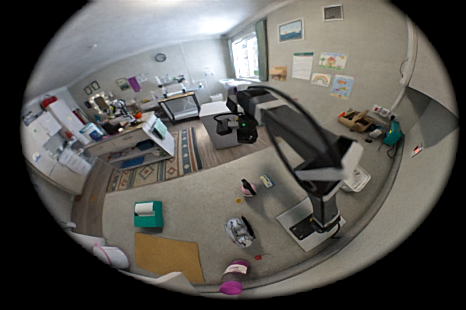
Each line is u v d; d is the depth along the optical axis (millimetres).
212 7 732
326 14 432
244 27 1520
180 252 152
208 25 1355
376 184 272
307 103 1362
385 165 330
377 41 289
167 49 1938
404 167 202
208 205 353
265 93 230
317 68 971
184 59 2303
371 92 595
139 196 363
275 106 185
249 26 1341
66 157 696
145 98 2523
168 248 158
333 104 1020
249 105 217
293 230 220
